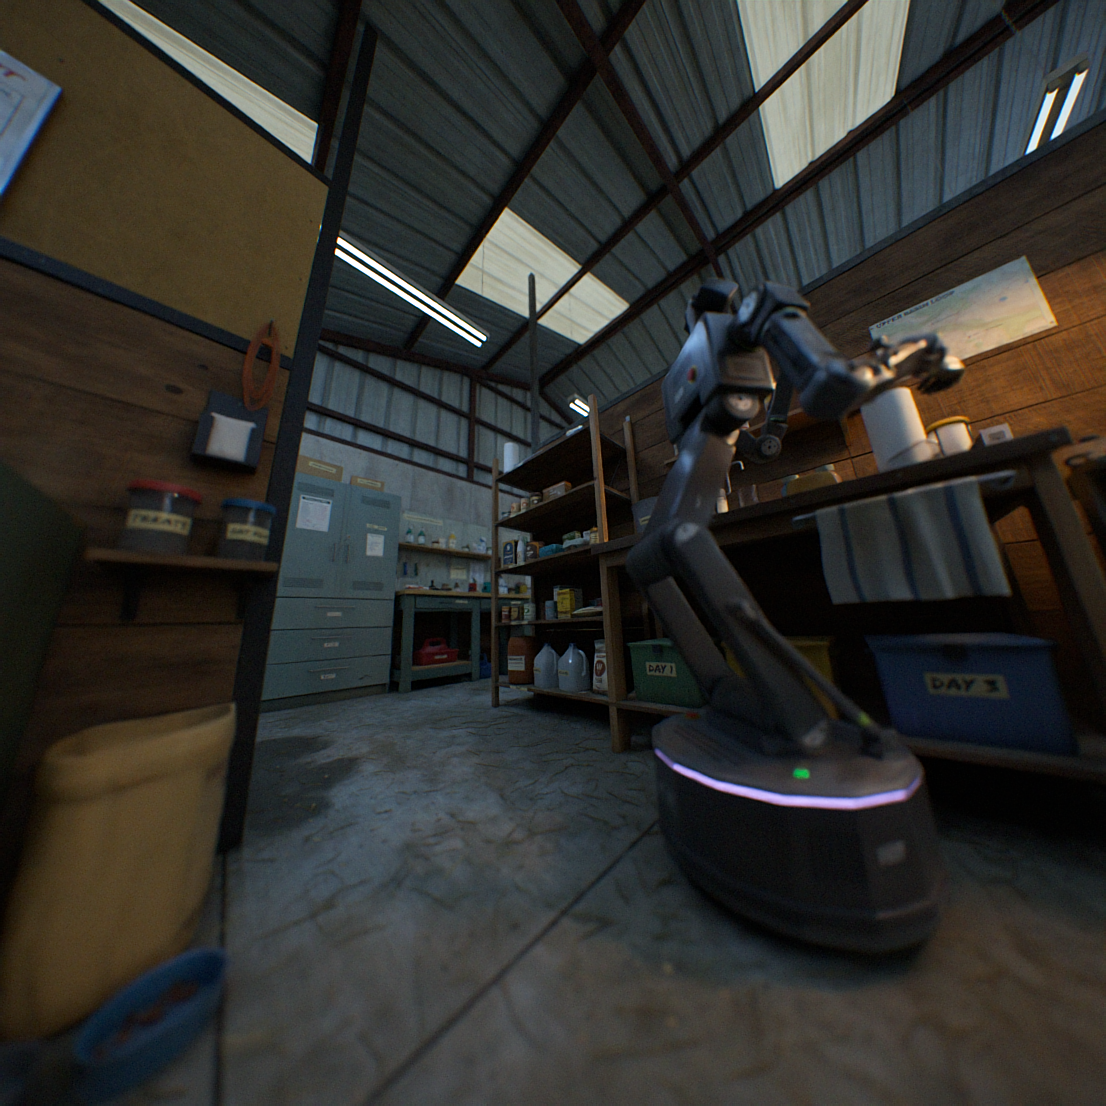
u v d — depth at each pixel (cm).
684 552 64.7
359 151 211.6
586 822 84.4
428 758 131.7
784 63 220.0
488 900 60.9
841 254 355.0
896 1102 32.1
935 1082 33.3
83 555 70.2
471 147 224.1
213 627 83.2
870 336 132.3
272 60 163.6
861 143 281.3
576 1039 39.2
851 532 81.1
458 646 377.0
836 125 269.7
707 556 65.2
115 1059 35.3
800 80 232.8
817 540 137.1
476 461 457.6
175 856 50.5
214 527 86.7
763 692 60.9
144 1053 36.4
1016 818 73.9
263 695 215.9
